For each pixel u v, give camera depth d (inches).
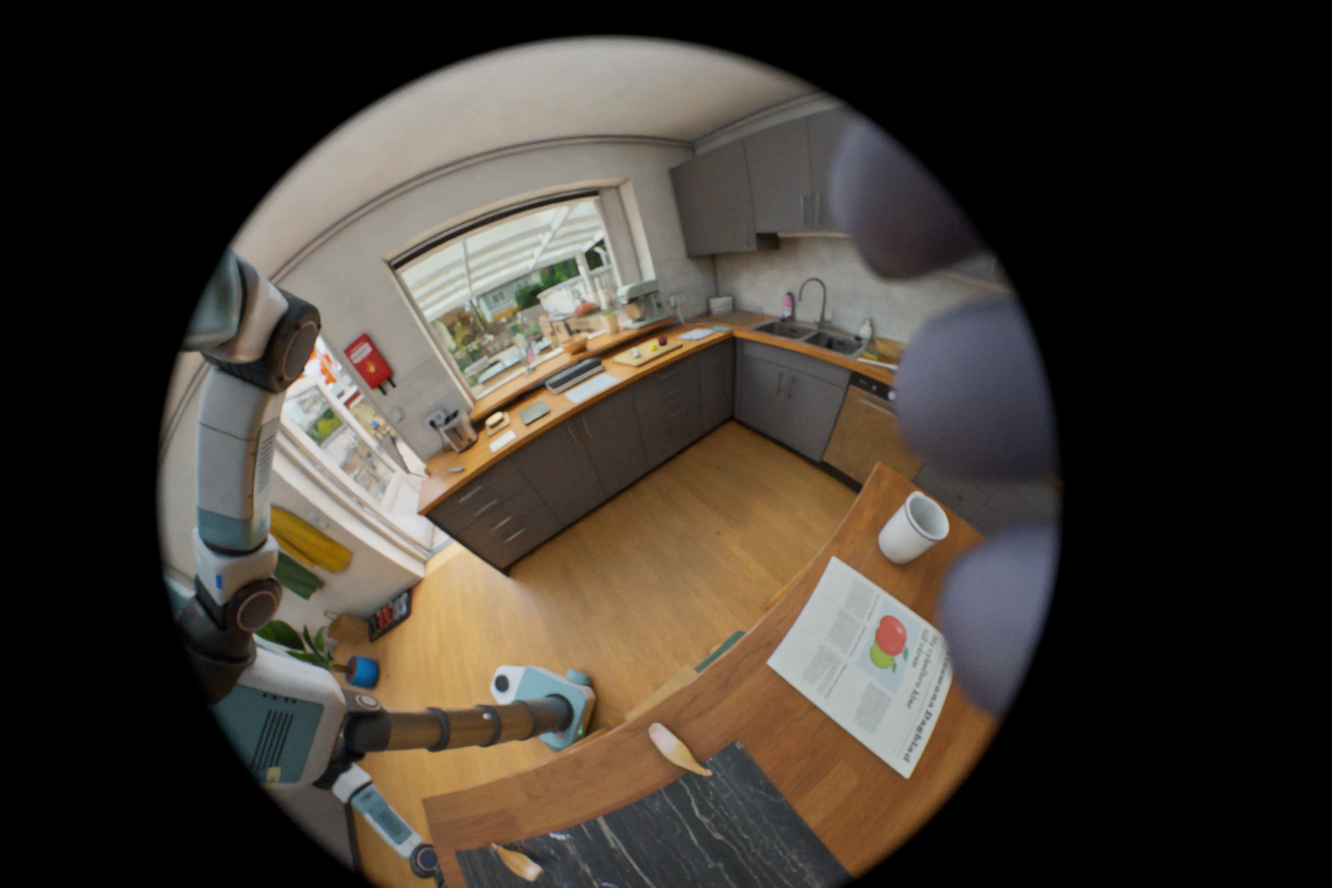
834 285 37.16
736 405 74.56
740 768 6.94
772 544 51.60
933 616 6.75
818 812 3.99
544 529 65.98
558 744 30.76
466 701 45.60
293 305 3.23
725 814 5.55
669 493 71.27
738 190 30.82
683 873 3.82
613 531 68.51
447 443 59.21
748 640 11.13
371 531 62.81
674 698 10.40
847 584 10.48
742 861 3.56
